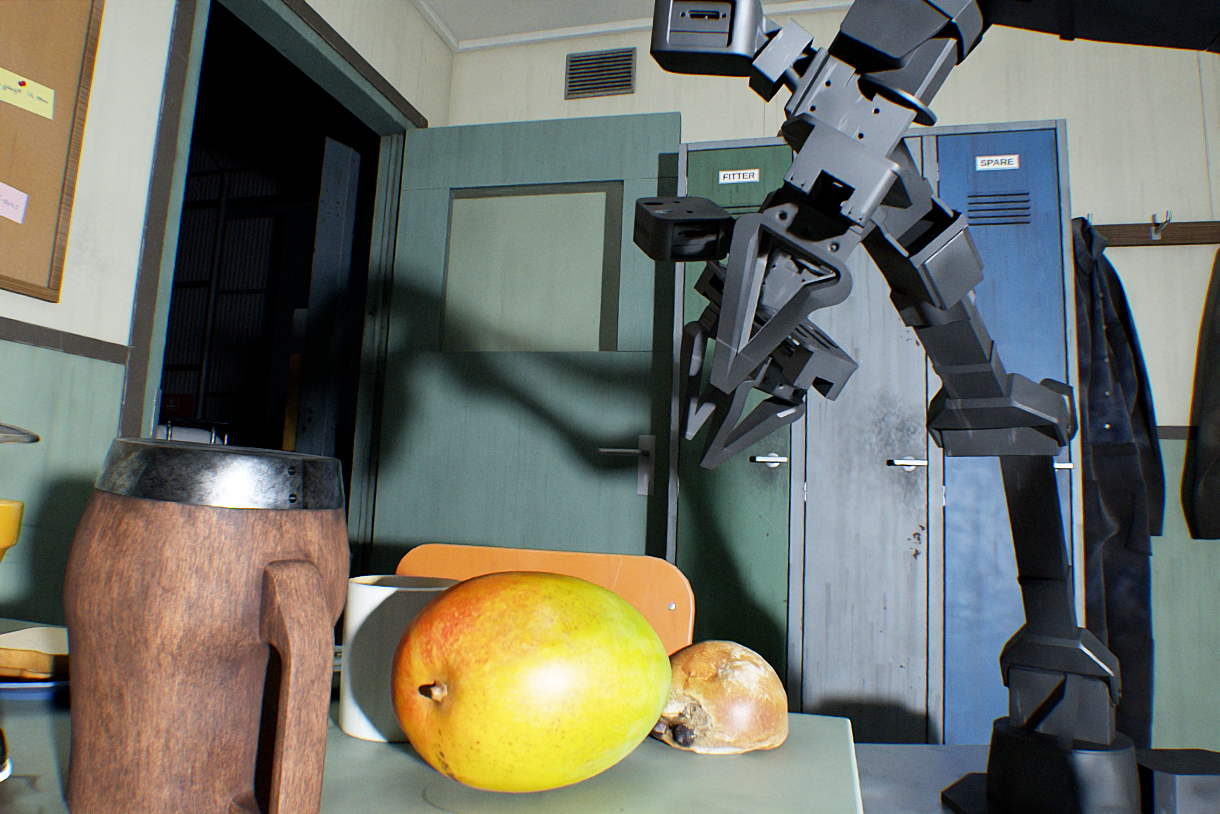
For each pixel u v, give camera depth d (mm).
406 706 403
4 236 1202
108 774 335
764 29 352
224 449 378
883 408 1787
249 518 349
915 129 1854
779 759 486
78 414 1347
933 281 477
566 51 2635
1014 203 1773
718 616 1817
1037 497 697
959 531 1709
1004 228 1772
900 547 1736
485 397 2246
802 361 440
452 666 387
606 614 414
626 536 2109
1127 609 1894
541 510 2167
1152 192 2107
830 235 311
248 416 9848
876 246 501
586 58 2599
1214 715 1902
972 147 1814
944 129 1837
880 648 1717
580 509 2145
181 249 10323
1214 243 2042
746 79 2456
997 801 747
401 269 2358
